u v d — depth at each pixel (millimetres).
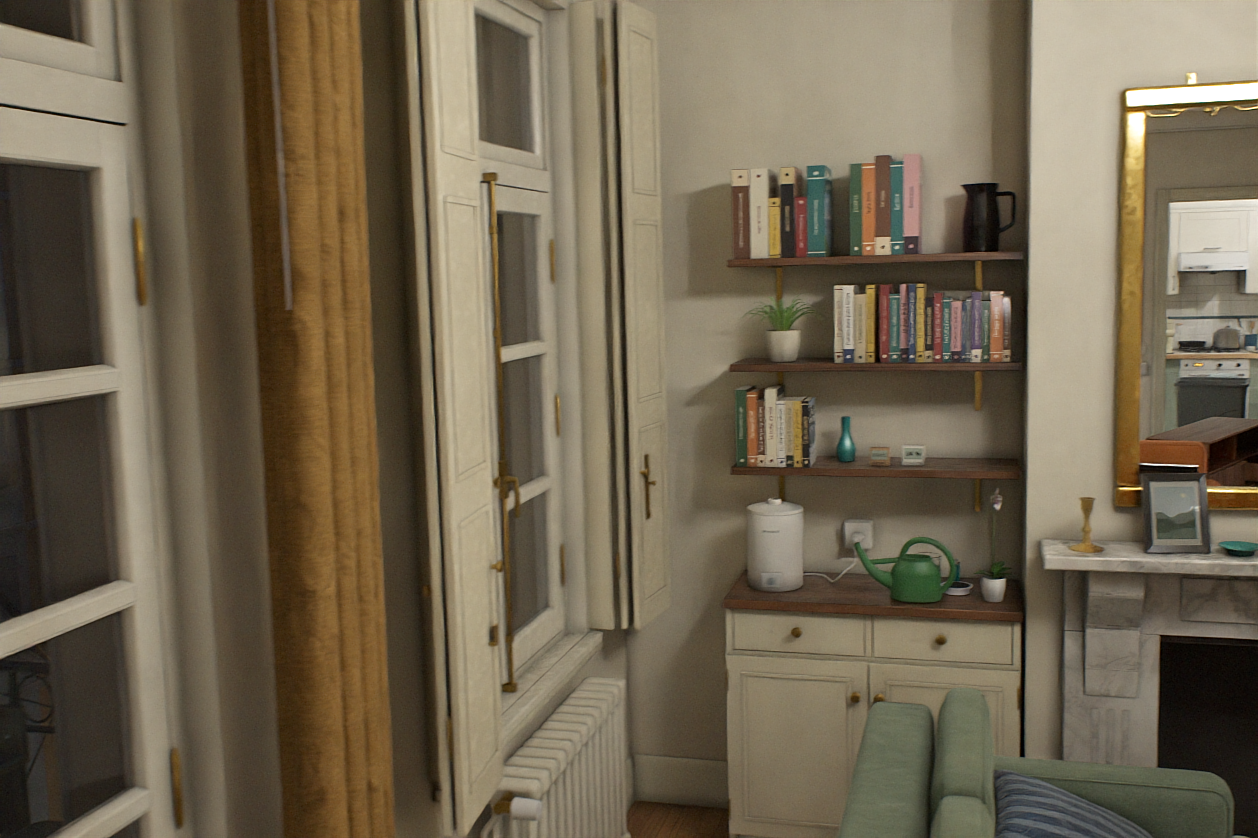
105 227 1818
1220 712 3752
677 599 4245
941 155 3848
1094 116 3370
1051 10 3366
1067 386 3470
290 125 1834
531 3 3534
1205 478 3326
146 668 1909
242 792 2055
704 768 4277
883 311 3737
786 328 3877
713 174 4040
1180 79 3304
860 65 3879
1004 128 3791
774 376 4066
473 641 2520
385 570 2546
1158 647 3442
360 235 2019
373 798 2066
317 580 1916
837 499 4060
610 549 3842
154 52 1879
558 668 3525
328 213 1905
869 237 3695
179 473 1955
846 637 3717
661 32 4030
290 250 1854
